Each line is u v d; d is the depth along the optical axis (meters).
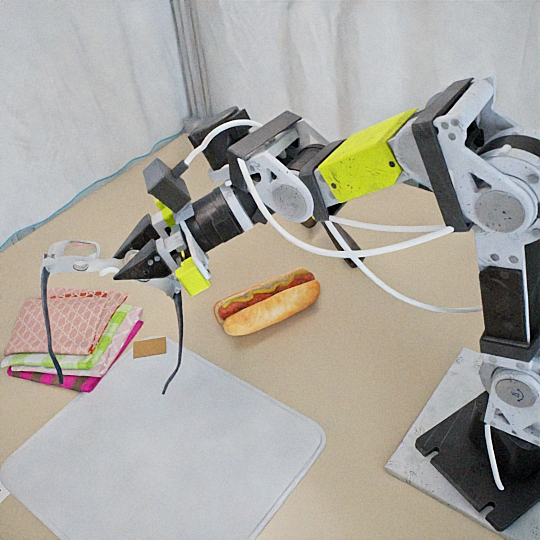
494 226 0.463
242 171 0.561
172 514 0.643
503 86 0.879
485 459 0.643
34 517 0.653
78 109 1.054
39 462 0.702
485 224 0.466
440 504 0.629
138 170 1.175
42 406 0.766
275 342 0.817
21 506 0.664
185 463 0.688
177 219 0.630
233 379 0.773
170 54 1.181
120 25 1.049
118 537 0.628
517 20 0.811
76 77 1.023
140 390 0.771
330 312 0.850
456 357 0.773
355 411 0.725
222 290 0.902
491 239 0.486
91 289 0.927
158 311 0.879
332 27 0.998
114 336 0.840
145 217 0.678
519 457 0.598
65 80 1.009
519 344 0.534
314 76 1.071
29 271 0.971
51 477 0.686
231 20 1.102
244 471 0.675
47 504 0.661
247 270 0.930
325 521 0.626
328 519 0.627
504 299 0.512
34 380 0.791
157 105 1.201
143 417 0.740
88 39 1.019
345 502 0.640
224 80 1.199
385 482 0.653
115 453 0.705
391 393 0.740
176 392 0.765
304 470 0.670
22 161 0.992
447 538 0.601
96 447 0.713
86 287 0.931
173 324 0.857
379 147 0.488
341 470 0.668
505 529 0.594
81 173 1.115
